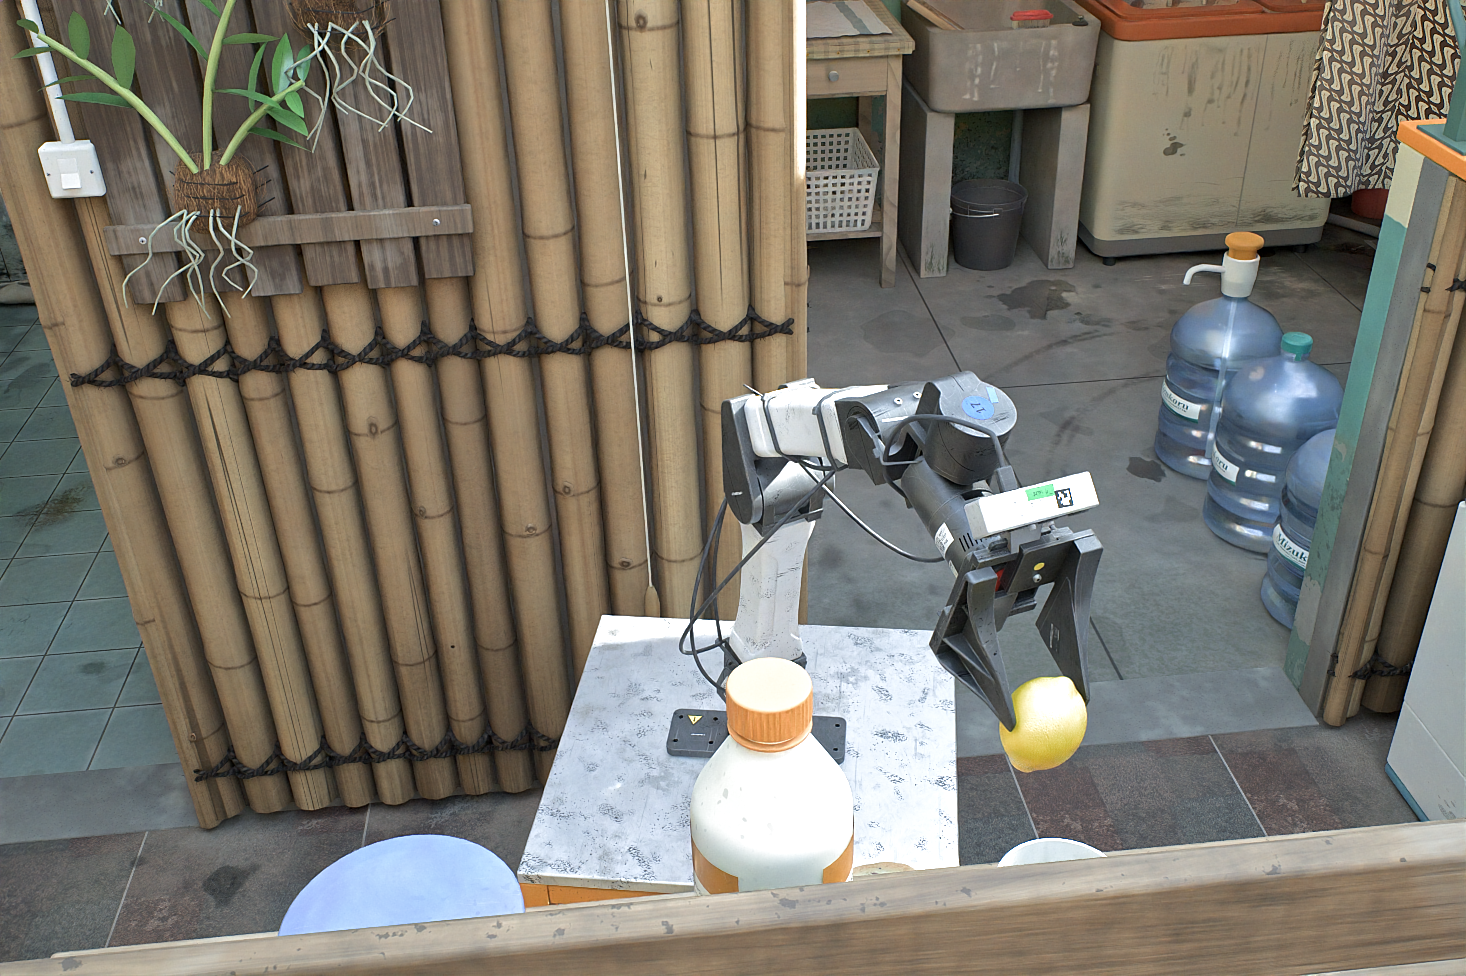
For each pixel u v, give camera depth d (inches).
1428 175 87.11
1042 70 167.73
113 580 128.38
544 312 82.40
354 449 86.30
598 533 91.23
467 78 74.70
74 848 99.79
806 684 21.59
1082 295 176.09
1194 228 181.06
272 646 92.56
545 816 59.01
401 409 85.17
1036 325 169.00
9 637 121.40
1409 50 107.37
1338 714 105.18
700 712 63.80
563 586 94.02
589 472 88.55
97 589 127.22
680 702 65.04
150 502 87.04
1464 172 83.39
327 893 24.07
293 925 23.52
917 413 41.45
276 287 78.67
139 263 77.18
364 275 80.84
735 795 21.89
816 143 191.66
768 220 80.74
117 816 102.18
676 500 89.81
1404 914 20.94
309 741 97.32
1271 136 175.52
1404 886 20.61
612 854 57.07
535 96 75.68
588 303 82.84
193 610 92.11
